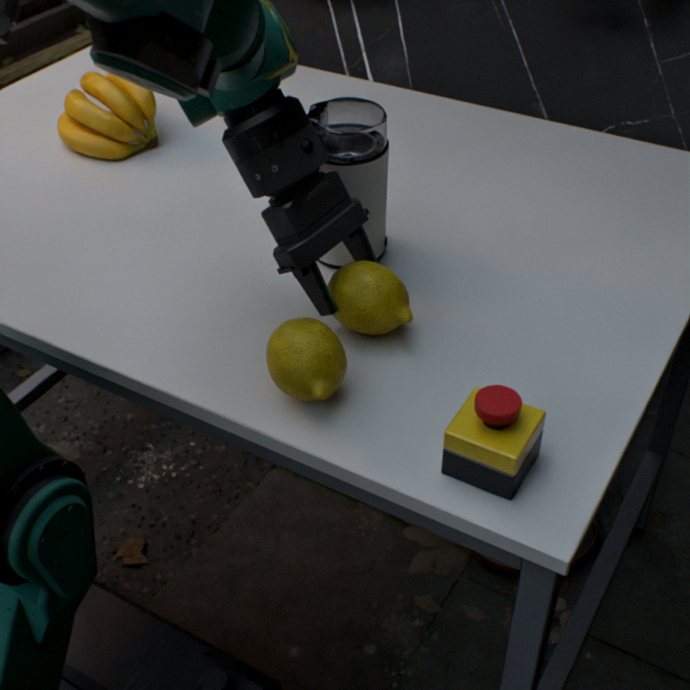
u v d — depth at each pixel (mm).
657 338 966
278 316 1008
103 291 1050
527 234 1126
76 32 2818
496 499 799
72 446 1912
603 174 1238
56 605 1001
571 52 1291
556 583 798
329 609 1590
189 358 955
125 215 1179
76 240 1135
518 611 836
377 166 997
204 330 991
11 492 915
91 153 1286
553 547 758
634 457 1855
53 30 2780
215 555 1684
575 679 1480
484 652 1520
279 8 1501
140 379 931
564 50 1294
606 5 1229
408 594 1611
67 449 1905
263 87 878
